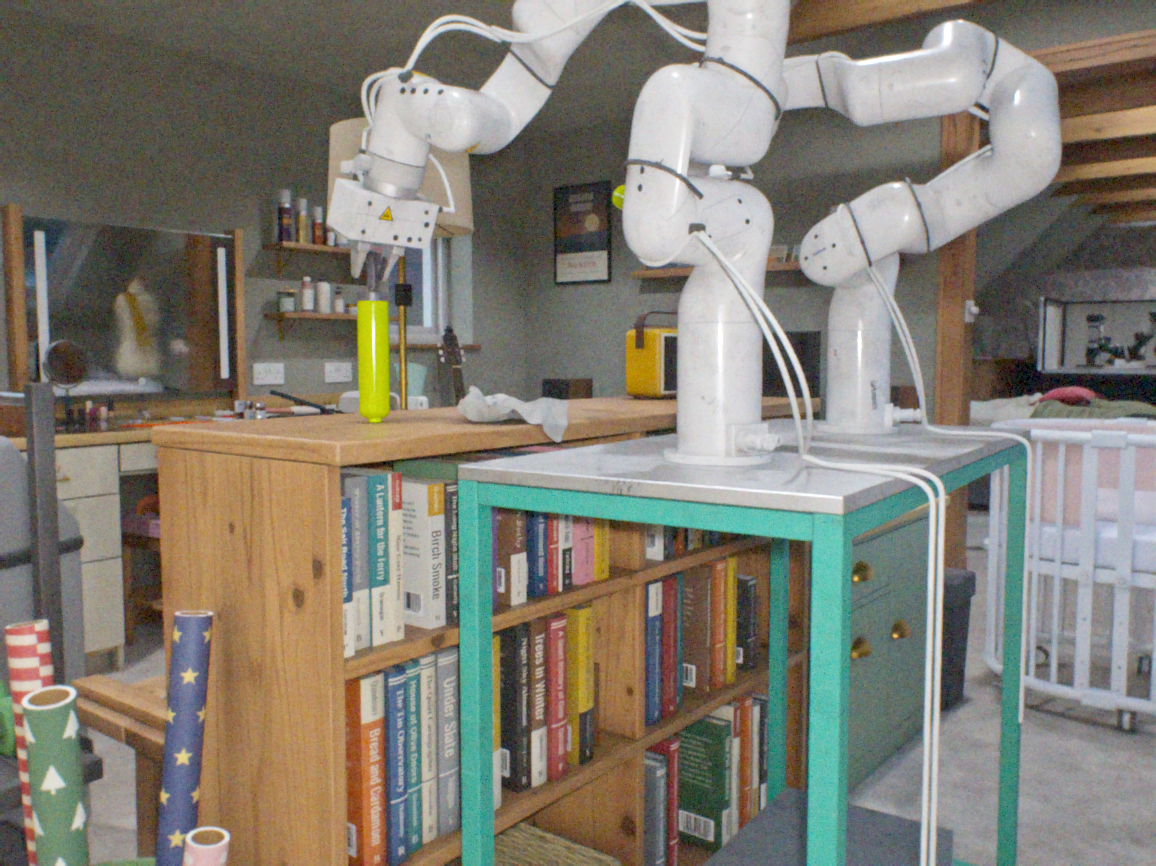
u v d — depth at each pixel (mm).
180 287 3669
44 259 3283
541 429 1287
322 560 1054
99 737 2583
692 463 1071
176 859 1102
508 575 1317
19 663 1070
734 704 1844
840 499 836
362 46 3646
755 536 1818
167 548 1248
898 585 2427
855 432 1466
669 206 1007
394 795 1162
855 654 2200
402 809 1171
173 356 3660
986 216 1358
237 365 3870
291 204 4114
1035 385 8975
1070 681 3014
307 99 4152
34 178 3310
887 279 1479
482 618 1079
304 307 4083
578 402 1829
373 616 1133
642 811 1566
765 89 1030
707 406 1074
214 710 1204
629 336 1948
